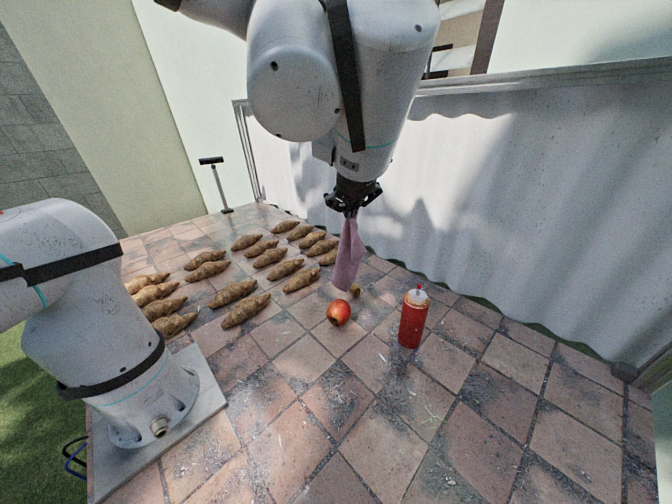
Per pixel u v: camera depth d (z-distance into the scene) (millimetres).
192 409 475
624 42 396
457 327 640
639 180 421
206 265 854
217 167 2100
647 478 377
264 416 470
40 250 266
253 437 441
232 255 993
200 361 566
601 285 505
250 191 1781
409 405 479
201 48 1450
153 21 1829
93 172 2214
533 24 459
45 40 1787
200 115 1900
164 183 2623
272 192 1463
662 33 369
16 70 1749
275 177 1325
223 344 617
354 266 638
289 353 589
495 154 541
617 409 461
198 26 1372
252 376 541
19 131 1854
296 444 429
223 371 554
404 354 576
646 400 473
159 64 2125
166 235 1174
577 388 497
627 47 396
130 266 946
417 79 238
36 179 1998
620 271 477
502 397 486
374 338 619
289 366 559
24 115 1843
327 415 468
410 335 561
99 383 349
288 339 624
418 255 821
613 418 448
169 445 425
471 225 643
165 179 2616
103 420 463
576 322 565
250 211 1414
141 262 969
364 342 609
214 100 1607
